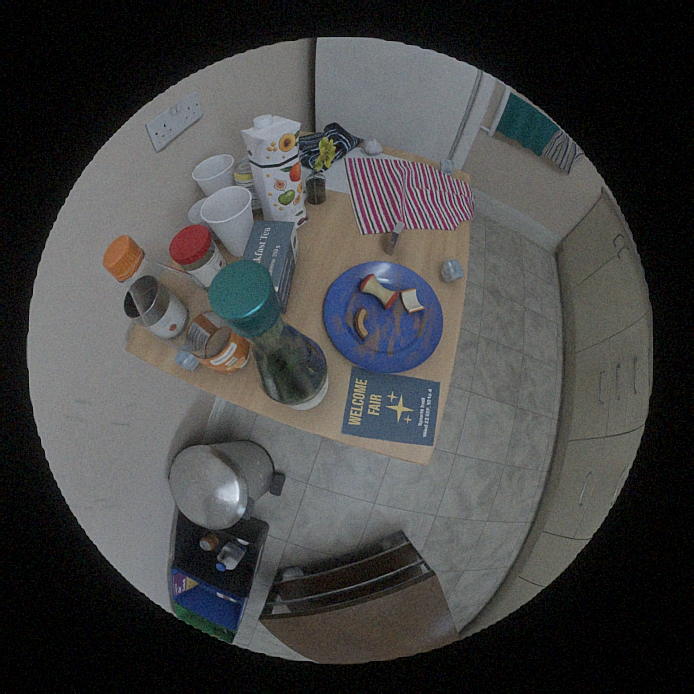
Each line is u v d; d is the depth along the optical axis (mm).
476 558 925
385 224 493
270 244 380
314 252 469
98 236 268
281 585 749
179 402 696
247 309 111
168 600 547
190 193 456
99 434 371
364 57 405
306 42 332
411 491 1035
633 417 496
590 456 743
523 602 452
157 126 241
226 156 405
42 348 190
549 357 1240
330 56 417
